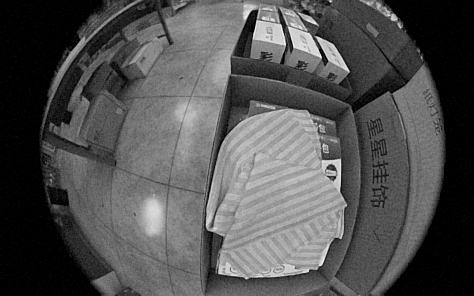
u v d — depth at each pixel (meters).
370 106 0.162
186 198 0.634
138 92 0.796
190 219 0.606
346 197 0.195
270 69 0.210
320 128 0.239
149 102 0.771
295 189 0.177
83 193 0.507
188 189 0.647
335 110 0.243
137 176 0.639
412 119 0.056
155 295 0.347
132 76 0.777
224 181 0.198
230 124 0.295
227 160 0.209
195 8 1.413
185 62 0.880
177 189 0.643
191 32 1.041
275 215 0.173
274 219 0.172
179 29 1.086
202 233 0.143
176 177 0.659
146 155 0.677
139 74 0.781
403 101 0.071
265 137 0.208
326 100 0.220
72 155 0.572
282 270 0.155
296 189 0.177
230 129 0.292
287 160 0.205
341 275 0.108
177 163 0.678
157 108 0.760
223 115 0.210
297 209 0.175
